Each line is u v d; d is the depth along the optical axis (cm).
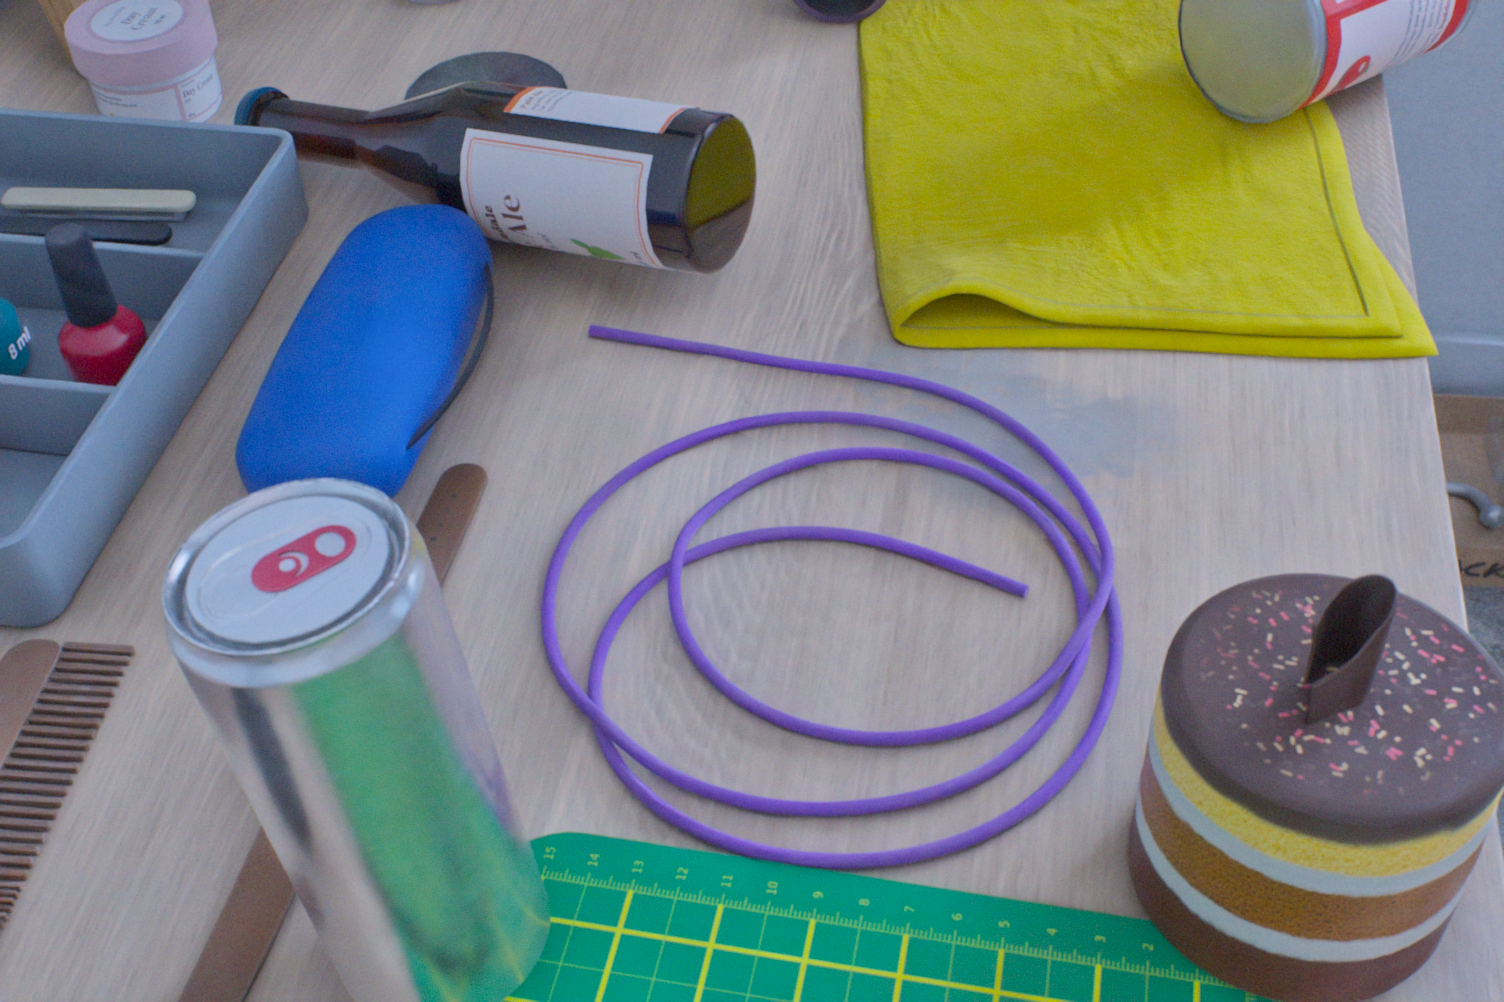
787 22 83.6
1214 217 70.6
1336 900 42.1
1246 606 45.4
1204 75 75.0
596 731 52.3
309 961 47.3
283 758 37.4
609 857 49.1
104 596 57.3
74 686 54.1
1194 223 70.4
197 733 53.1
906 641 55.0
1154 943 46.7
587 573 57.5
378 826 39.1
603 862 49.0
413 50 82.6
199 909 48.5
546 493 60.3
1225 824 42.4
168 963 47.3
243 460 57.6
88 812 51.0
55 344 66.6
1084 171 73.3
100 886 49.2
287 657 35.6
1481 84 152.0
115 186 73.5
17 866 49.5
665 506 59.7
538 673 54.4
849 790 50.9
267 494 39.3
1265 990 45.0
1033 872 48.7
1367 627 42.9
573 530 58.4
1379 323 65.3
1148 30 81.6
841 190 73.2
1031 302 66.0
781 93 78.9
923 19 83.0
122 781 51.8
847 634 55.3
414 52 82.4
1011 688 53.5
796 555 57.9
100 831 50.5
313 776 37.7
